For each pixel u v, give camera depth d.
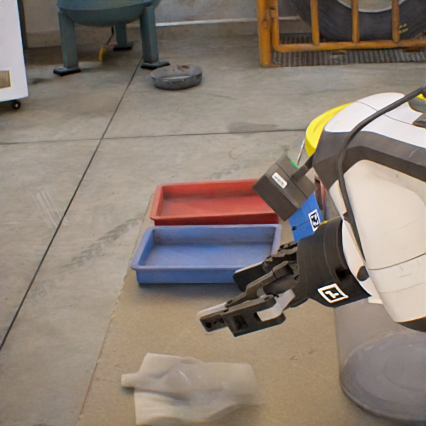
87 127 5.695
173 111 5.830
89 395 1.711
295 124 5.505
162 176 4.988
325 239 0.989
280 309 0.994
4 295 4.018
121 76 6.508
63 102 6.125
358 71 6.269
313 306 1.925
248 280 1.121
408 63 6.358
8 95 5.958
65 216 4.650
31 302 3.953
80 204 4.758
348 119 0.833
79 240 4.417
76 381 3.442
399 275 0.834
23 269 4.208
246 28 7.170
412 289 0.832
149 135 5.509
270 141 5.306
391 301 0.851
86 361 3.551
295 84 6.118
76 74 6.625
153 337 1.866
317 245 0.992
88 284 4.055
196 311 1.939
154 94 6.131
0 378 3.484
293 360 1.766
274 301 0.991
